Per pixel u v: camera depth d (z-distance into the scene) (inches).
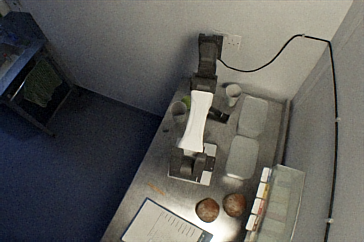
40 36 66.62
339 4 19.04
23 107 86.60
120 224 31.27
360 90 14.30
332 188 13.88
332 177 14.90
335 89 19.20
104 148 76.84
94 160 74.67
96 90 85.50
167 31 39.37
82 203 65.68
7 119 94.72
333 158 15.92
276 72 33.66
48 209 65.83
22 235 60.69
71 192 68.65
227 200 28.74
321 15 21.55
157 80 56.12
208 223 28.76
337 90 18.95
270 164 31.76
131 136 77.70
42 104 70.11
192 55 41.55
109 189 67.30
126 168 70.78
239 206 27.33
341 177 13.49
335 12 20.07
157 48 45.07
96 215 62.51
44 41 66.78
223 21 31.28
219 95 42.01
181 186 33.33
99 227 59.92
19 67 61.81
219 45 26.53
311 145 22.03
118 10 40.70
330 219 12.26
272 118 36.47
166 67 49.29
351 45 17.31
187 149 19.93
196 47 39.15
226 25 31.61
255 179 31.03
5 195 71.13
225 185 31.75
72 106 91.30
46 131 79.19
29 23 62.48
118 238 29.88
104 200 65.25
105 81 73.28
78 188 69.19
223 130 37.56
